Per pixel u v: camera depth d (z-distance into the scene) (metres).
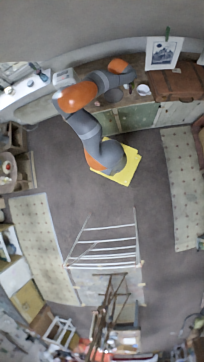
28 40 0.353
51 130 2.047
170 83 0.831
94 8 0.250
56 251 2.091
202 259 1.715
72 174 2.004
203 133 1.487
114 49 0.945
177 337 1.715
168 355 1.738
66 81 0.855
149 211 1.847
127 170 1.244
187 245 1.759
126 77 0.652
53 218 2.076
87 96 0.545
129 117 1.364
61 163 2.028
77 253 2.031
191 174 1.740
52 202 2.069
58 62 0.987
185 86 0.813
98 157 0.816
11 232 2.163
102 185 1.939
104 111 1.150
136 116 1.359
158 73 0.841
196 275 1.727
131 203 1.883
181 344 1.693
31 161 2.112
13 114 1.635
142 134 1.837
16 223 2.217
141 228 1.868
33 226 2.148
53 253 2.104
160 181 1.816
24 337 1.335
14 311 1.347
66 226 2.044
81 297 2.061
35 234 2.148
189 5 0.173
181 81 0.815
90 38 0.654
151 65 0.486
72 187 2.009
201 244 1.648
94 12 0.284
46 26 0.295
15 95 1.093
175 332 1.752
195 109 1.240
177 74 0.817
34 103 1.448
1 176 1.719
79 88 0.512
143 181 1.852
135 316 1.487
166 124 1.723
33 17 0.191
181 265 1.775
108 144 0.828
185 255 1.766
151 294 1.854
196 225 1.736
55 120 2.034
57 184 2.047
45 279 2.171
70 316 2.143
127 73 0.640
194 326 1.549
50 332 1.706
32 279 2.195
